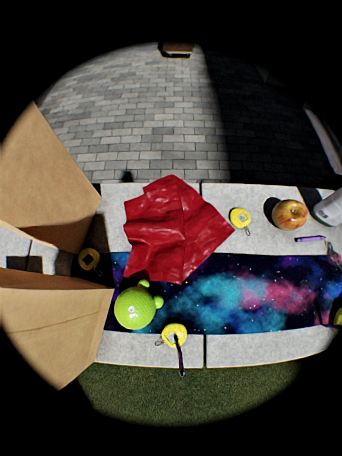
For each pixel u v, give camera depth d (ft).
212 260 1.199
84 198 1.146
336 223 1.167
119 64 6.477
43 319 0.520
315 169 4.596
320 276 1.143
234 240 1.252
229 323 1.076
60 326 0.618
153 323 1.088
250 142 4.882
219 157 4.718
